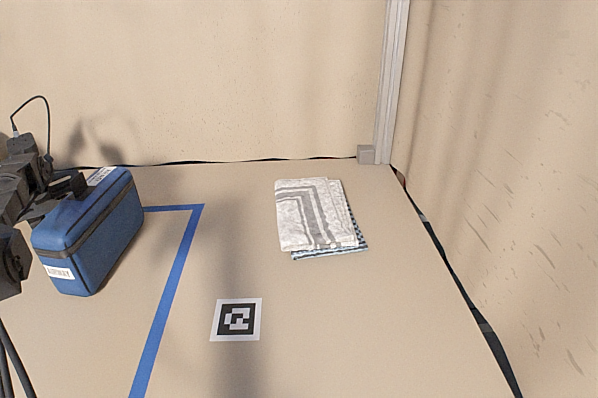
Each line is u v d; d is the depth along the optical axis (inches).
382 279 18.97
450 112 19.58
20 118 28.03
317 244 20.24
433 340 15.51
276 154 31.94
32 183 15.33
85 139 29.58
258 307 17.35
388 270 19.57
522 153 13.01
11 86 26.35
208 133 30.18
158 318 16.60
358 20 25.74
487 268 15.92
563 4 10.02
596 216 9.61
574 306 10.38
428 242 21.63
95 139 29.58
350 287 18.51
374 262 20.16
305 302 17.65
